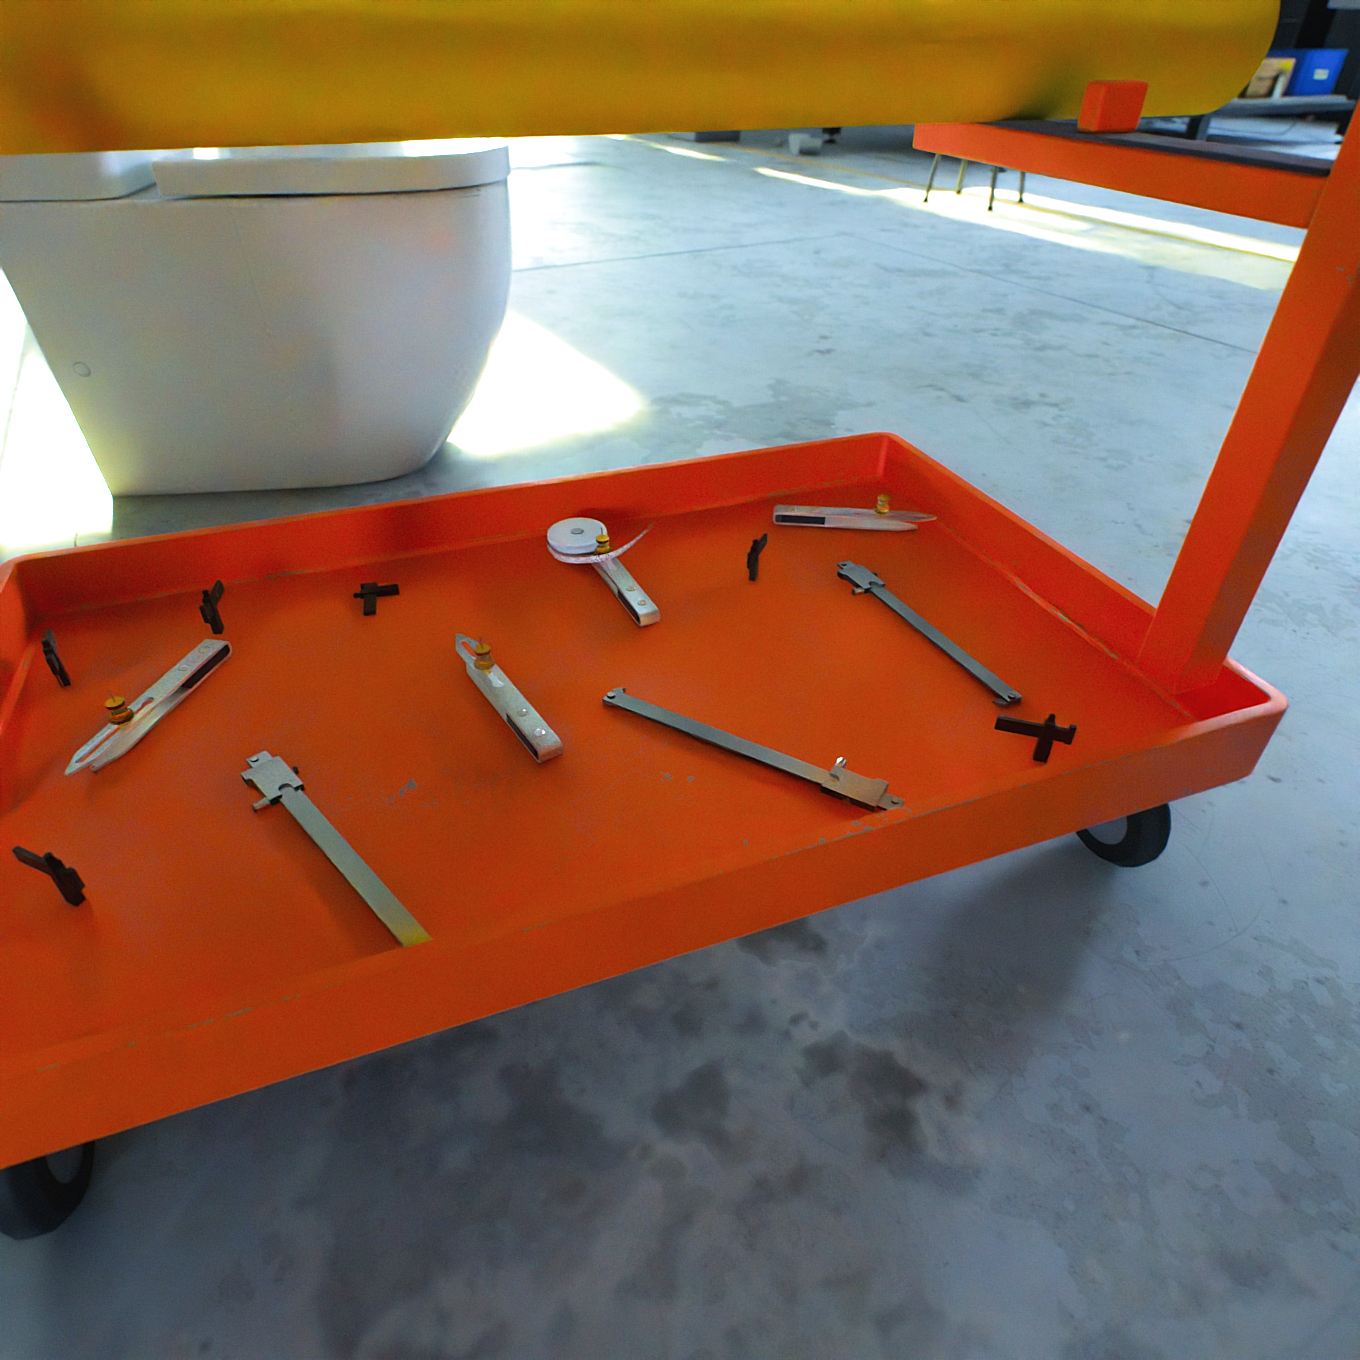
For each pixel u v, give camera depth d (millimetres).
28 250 1089
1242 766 650
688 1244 520
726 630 801
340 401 1268
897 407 1646
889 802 619
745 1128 575
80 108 459
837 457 1028
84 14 434
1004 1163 558
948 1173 553
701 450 1477
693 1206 537
